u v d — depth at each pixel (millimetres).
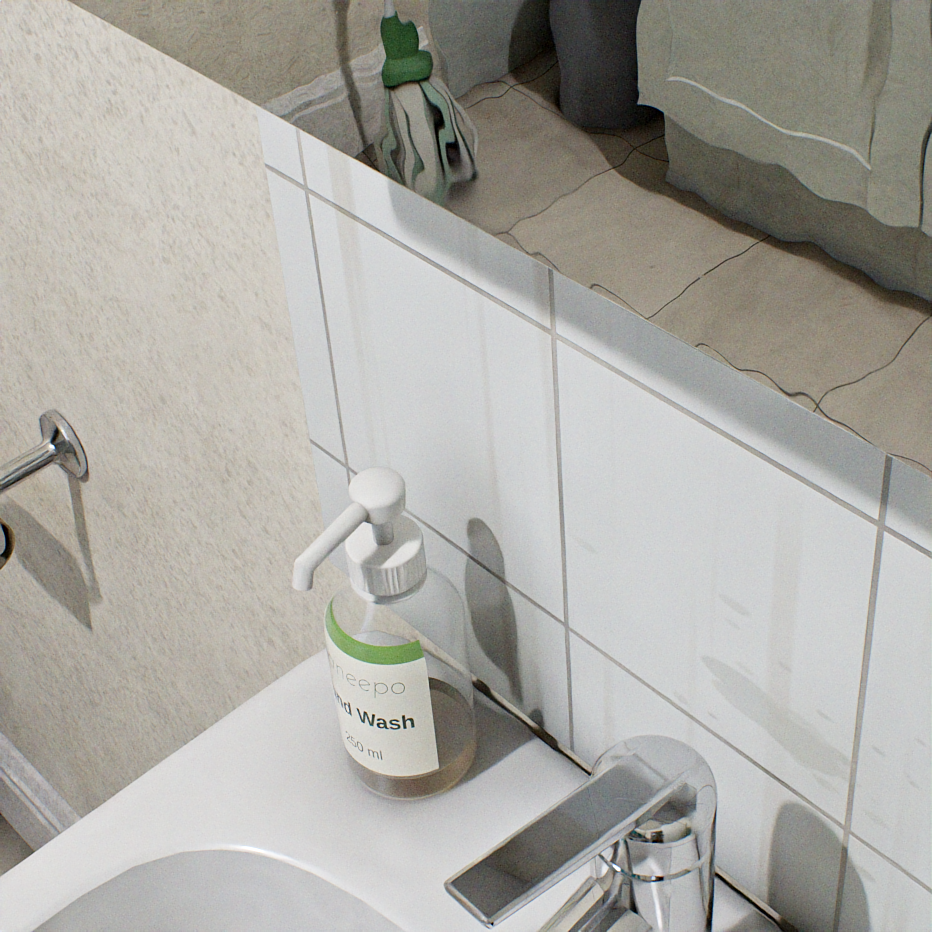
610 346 614
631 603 686
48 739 1594
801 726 636
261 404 882
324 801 777
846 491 553
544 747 790
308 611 966
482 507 741
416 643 715
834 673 605
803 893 691
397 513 692
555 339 638
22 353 1129
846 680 602
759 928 710
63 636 1384
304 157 715
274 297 813
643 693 712
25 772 1701
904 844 622
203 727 1216
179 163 822
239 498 964
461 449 731
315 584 940
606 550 681
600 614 708
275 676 1056
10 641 1526
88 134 886
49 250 1005
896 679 580
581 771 781
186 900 781
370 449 796
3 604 1482
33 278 1047
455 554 781
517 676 792
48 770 1655
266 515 946
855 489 550
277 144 727
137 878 767
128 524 1130
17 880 757
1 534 1133
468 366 695
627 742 593
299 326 792
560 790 771
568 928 591
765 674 638
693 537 631
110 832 773
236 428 921
